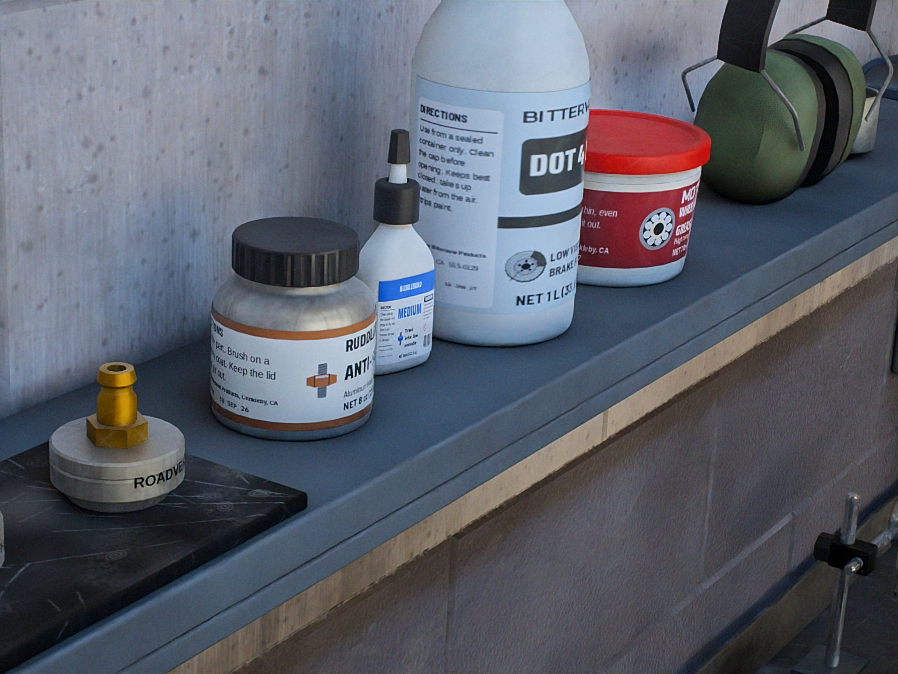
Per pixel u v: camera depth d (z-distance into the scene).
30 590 0.723
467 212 0.988
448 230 0.995
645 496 1.537
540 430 0.915
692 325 1.035
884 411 1.994
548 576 1.423
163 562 0.749
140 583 0.734
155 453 0.786
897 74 1.710
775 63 1.263
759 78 1.256
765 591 1.817
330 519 0.778
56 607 0.712
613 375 0.967
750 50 1.225
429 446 0.888
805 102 1.259
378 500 0.806
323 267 0.868
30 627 0.697
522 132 0.973
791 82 1.256
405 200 0.942
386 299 0.950
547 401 0.914
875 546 1.656
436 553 1.277
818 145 1.290
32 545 0.757
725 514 1.691
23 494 0.800
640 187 1.090
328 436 0.888
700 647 1.710
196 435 0.886
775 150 1.258
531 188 0.985
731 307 1.074
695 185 1.120
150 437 0.800
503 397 0.949
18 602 0.714
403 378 0.966
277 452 0.873
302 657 1.167
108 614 0.722
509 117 0.969
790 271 1.135
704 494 1.639
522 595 1.395
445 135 0.981
